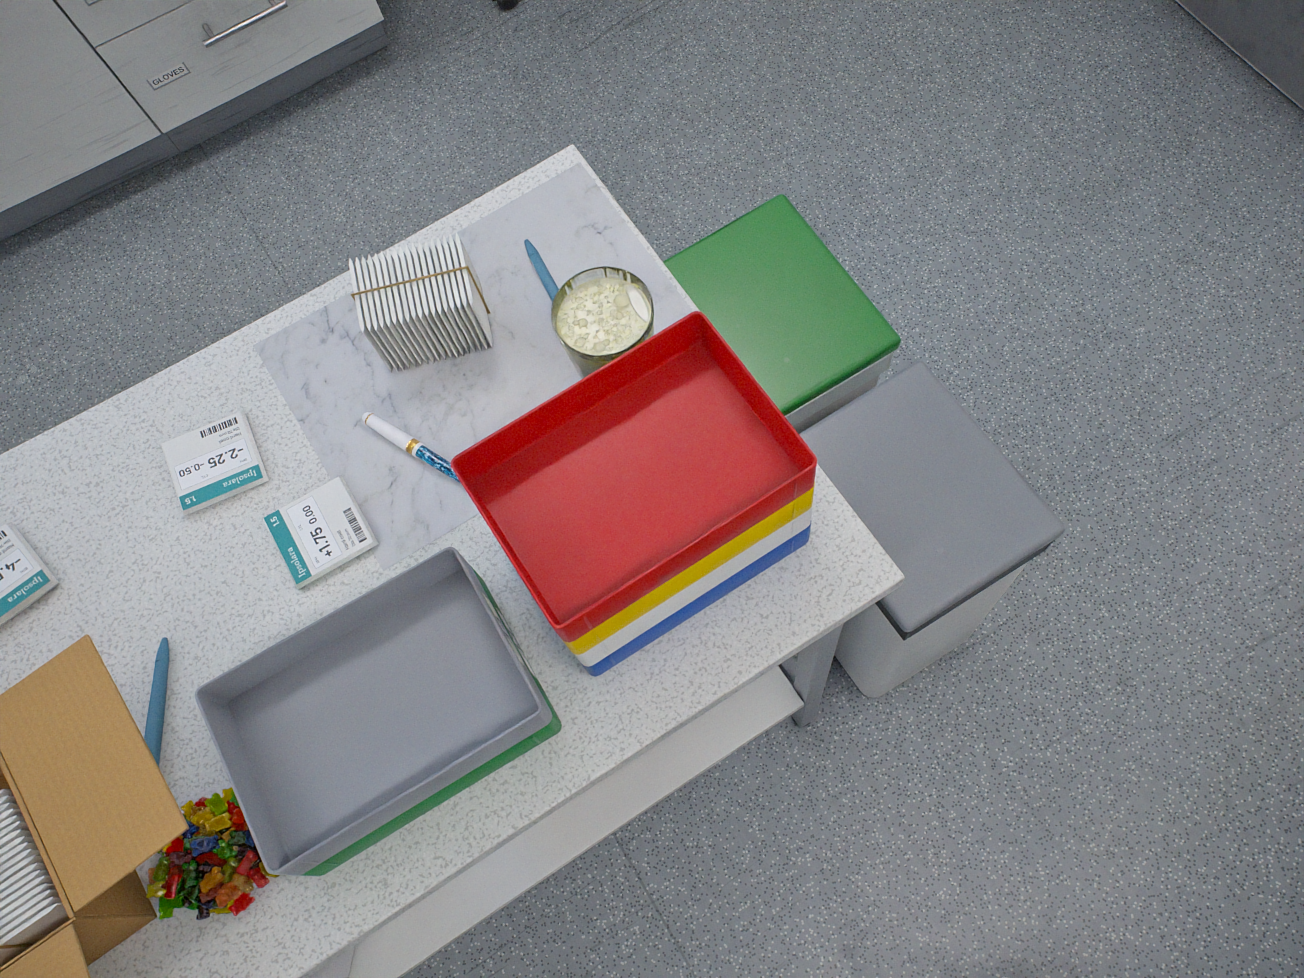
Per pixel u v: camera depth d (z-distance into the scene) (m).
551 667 0.965
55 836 0.841
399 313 1.012
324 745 0.907
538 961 1.684
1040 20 2.227
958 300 2.023
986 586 1.320
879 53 2.240
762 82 2.244
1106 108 2.139
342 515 1.025
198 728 0.976
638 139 2.223
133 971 0.909
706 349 0.902
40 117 2.028
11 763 0.865
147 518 1.055
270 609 1.010
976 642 1.794
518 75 2.309
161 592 1.026
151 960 0.911
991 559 1.271
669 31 2.312
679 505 0.855
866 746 1.751
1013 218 2.074
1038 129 2.138
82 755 0.855
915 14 2.264
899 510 1.303
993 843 1.683
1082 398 1.931
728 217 2.137
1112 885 1.650
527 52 2.328
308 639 0.916
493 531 0.814
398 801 0.845
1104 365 1.949
